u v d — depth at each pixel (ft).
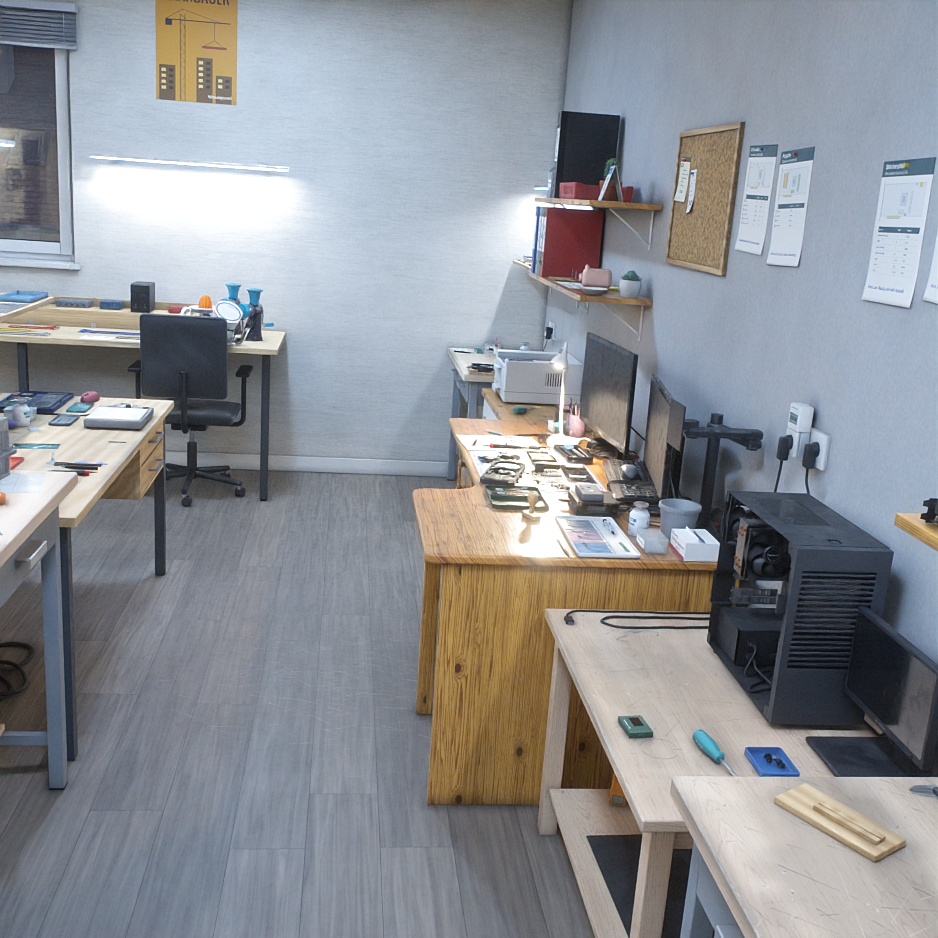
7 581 7.478
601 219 15.590
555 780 9.075
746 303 9.978
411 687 11.778
